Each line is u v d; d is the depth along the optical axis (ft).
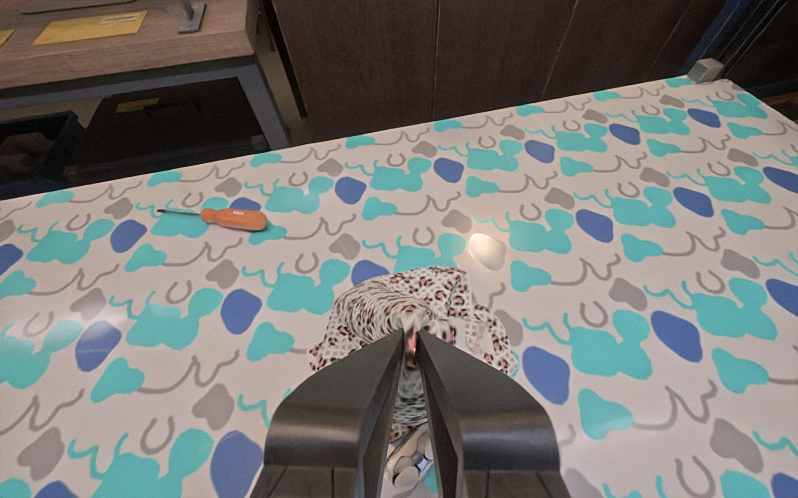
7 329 1.068
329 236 1.248
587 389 0.925
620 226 1.242
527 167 1.434
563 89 2.669
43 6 1.784
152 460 0.854
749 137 1.510
